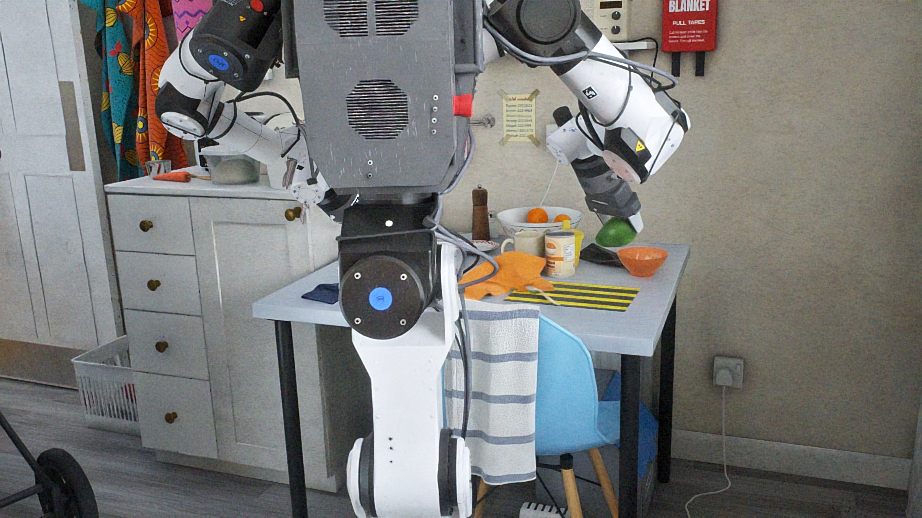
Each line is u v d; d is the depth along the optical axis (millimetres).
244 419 2496
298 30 1024
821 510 2316
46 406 3190
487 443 1593
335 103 1055
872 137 2224
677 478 2512
